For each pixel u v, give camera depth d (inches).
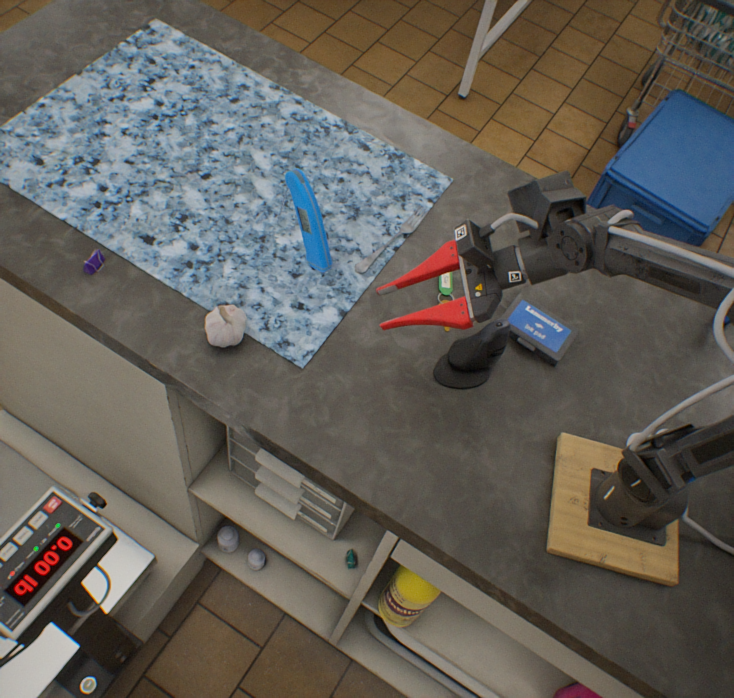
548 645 37.97
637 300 44.58
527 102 118.59
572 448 37.89
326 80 51.32
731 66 102.57
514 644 51.81
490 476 37.21
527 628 37.86
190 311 39.98
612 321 43.47
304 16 122.57
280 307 40.74
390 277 43.00
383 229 44.70
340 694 69.53
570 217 33.04
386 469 36.66
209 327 37.97
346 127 48.94
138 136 46.04
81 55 49.37
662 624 34.41
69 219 41.99
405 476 36.60
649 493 31.36
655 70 106.10
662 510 34.05
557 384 40.64
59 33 50.22
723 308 23.99
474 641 51.56
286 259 42.53
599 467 37.52
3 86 46.93
